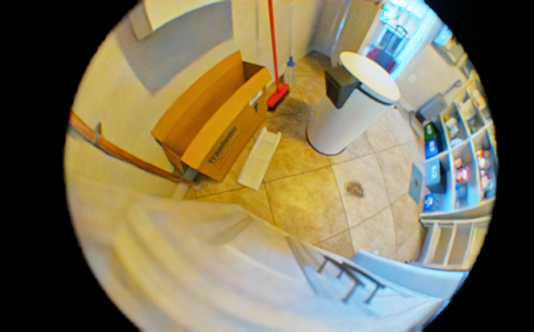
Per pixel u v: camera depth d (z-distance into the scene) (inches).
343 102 17.75
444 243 16.44
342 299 4.66
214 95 20.89
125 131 8.93
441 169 31.54
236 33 15.96
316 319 2.57
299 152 34.94
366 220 30.89
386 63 47.98
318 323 2.42
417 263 20.33
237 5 10.16
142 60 5.99
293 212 30.49
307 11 24.49
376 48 44.25
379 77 13.92
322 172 33.88
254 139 35.03
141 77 7.50
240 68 22.26
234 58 19.00
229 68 19.68
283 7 17.25
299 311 3.17
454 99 17.10
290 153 34.66
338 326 2.05
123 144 9.25
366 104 15.90
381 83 13.46
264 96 27.97
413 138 42.72
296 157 34.47
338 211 31.24
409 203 33.23
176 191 25.78
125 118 8.15
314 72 46.21
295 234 28.98
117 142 8.05
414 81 33.34
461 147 16.46
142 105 10.06
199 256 4.04
